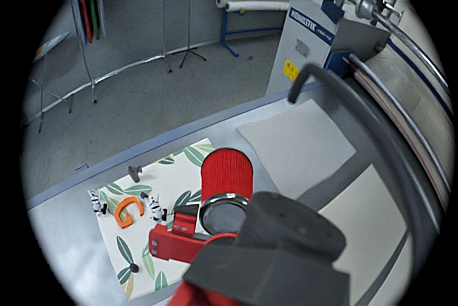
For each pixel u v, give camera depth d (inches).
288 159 24.36
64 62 61.10
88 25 46.89
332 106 31.60
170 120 73.01
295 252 2.49
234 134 25.42
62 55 57.85
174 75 87.76
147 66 90.20
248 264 2.46
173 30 89.47
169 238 6.82
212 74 90.88
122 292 13.26
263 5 86.07
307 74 2.93
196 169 22.07
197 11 87.96
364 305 14.25
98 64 76.44
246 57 102.96
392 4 32.01
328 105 31.54
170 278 15.29
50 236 13.52
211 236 7.64
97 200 15.95
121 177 20.06
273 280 2.05
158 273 15.33
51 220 14.66
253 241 3.19
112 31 69.34
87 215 16.67
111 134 65.94
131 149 22.25
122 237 16.48
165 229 7.61
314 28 31.18
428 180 26.23
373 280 16.05
